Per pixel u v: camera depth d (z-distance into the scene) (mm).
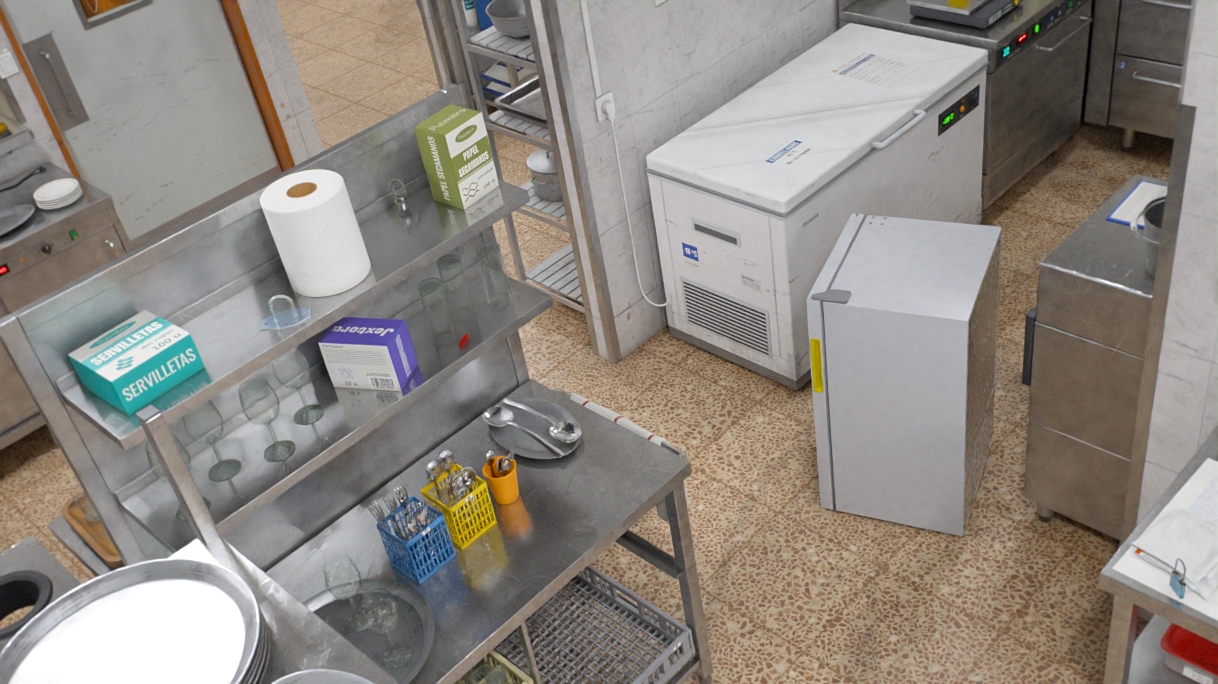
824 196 4184
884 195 4473
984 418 3928
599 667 3452
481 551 2899
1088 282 3240
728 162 4263
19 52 4772
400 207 2830
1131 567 2600
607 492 2997
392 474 3157
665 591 3859
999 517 3915
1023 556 3777
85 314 2421
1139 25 5107
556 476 3069
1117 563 2613
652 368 4772
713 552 3961
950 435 3626
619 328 4771
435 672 2635
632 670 3427
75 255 4659
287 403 2805
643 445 3115
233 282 2624
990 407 4028
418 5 6474
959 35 4755
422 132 2732
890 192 4497
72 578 3031
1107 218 3428
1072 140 5683
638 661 3456
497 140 6532
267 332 2505
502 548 2897
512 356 3329
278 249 2561
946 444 3653
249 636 1733
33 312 2340
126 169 5320
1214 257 2789
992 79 4768
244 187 5751
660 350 4857
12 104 4820
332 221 2503
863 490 3907
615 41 4235
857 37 4911
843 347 3591
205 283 2586
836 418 3770
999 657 3500
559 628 3581
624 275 4686
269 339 2484
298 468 2616
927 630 3606
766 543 3960
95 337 2451
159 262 2496
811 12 4998
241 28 5392
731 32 4672
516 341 3319
